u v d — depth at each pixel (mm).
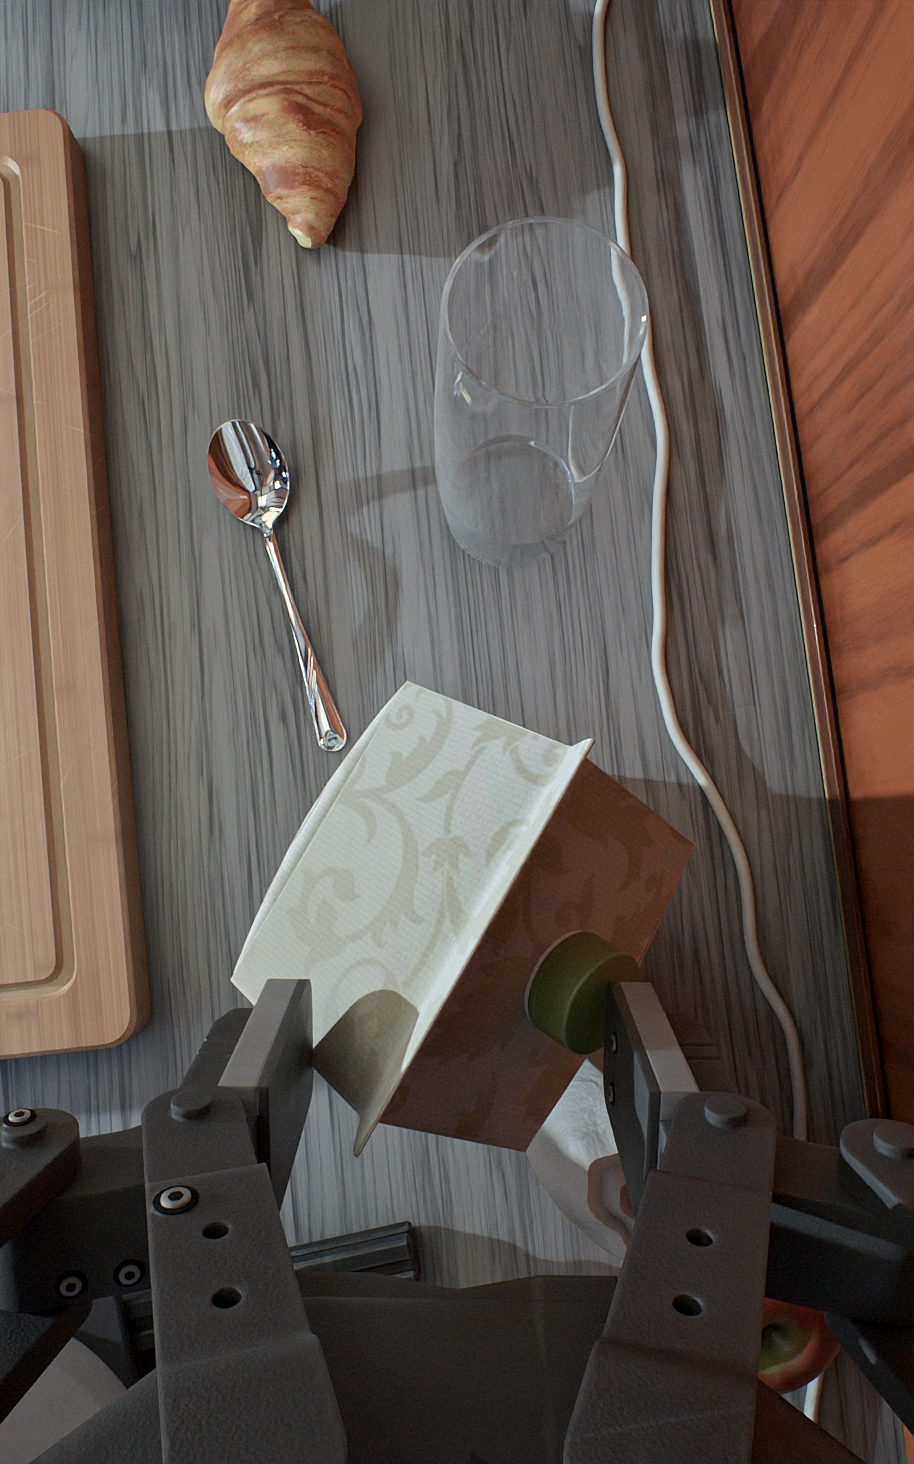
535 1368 81
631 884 177
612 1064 155
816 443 387
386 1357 83
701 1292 82
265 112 403
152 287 429
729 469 418
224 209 433
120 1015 374
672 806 403
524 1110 178
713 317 425
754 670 409
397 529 416
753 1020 393
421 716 186
